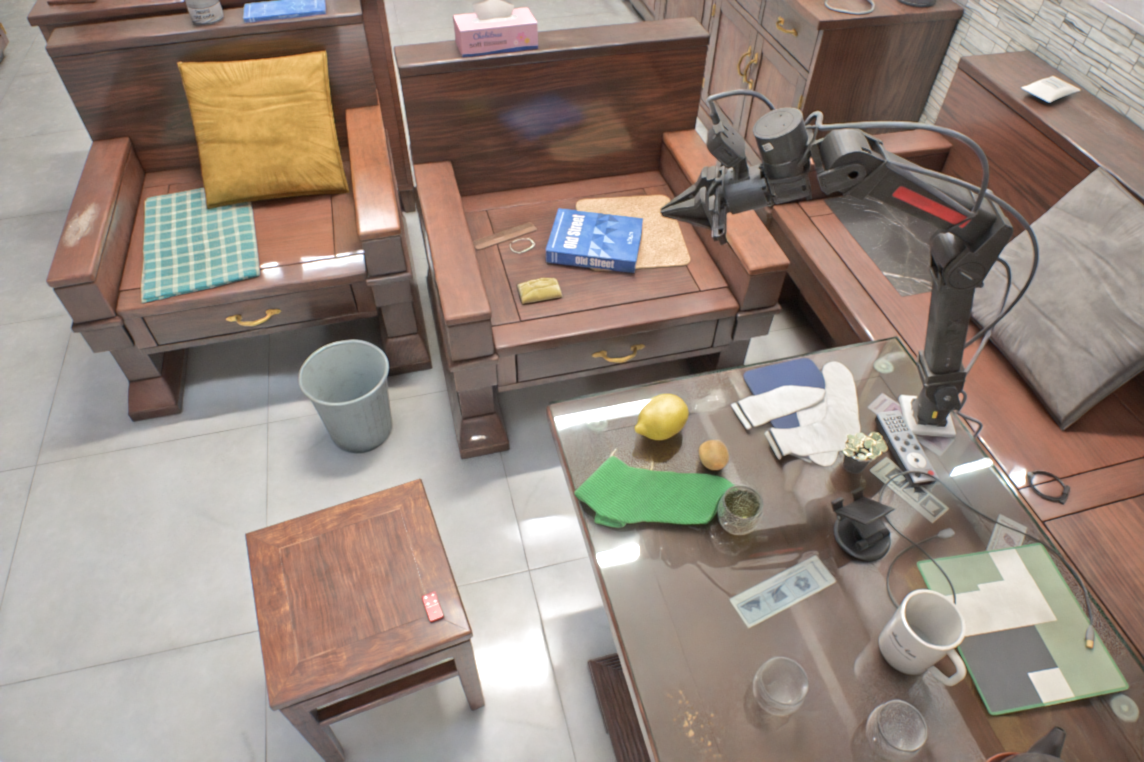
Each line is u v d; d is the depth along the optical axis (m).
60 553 1.733
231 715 1.498
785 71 2.384
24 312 2.280
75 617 1.628
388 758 1.451
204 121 1.887
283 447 1.952
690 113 2.038
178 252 1.862
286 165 1.938
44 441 1.950
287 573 1.292
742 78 2.679
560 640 1.618
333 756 1.400
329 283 1.832
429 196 1.845
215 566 1.720
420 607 1.255
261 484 1.873
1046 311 1.524
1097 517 1.391
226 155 1.905
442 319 1.751
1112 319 1.432
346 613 1.245
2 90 3.236
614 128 2.013
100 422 1.997
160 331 1.816
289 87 1.906
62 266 1.652
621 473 1.221
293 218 1.976
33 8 1.911
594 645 1.611
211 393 2.072
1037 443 1.508
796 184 0.946
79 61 1.849
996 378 1.627
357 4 1.975
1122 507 1.406
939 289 1.064
